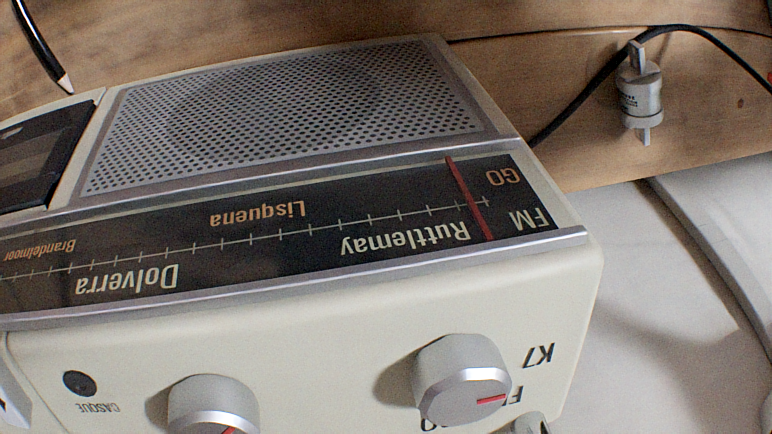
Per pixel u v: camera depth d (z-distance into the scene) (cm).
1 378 11.8
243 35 26.3
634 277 31.4
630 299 30.1
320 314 13.3
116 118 21.9
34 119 23.3
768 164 38.7
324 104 21.0
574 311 14.9
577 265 13.9
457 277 13.7
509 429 18.1
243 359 13.6
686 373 25.3
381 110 20.3
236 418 13.0
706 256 31.7
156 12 24.6
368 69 23.3
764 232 32.4
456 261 13.6
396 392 15.5
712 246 30.9
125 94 23.8
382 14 27.0
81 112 22.9
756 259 30.6
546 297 14.3
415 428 16.9
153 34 25.2
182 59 26.3
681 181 38.1
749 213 34.3
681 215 34.1
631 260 32.5
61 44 24.0
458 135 18.6
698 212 33.5
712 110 34.0
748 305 26.8
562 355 16.0
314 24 26.7
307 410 15.3
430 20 27.6
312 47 26.3
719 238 31.3
